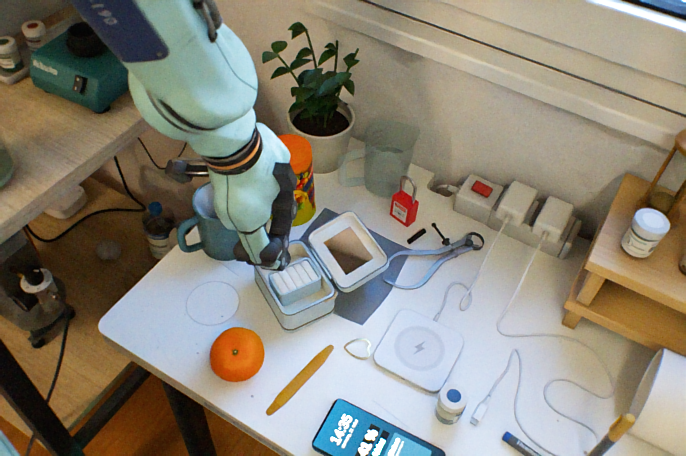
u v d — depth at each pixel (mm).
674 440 701
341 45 1003
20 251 1211
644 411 707
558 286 921
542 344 855
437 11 877
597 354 850
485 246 964
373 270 842
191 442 1129
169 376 795
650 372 799
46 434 1127
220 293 880
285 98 1156
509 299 901
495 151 980
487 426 774
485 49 862
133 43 412
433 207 1011
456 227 986
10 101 979
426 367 812
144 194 1711
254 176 596
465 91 936
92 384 1316
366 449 736
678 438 697
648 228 723
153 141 1503
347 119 1033
